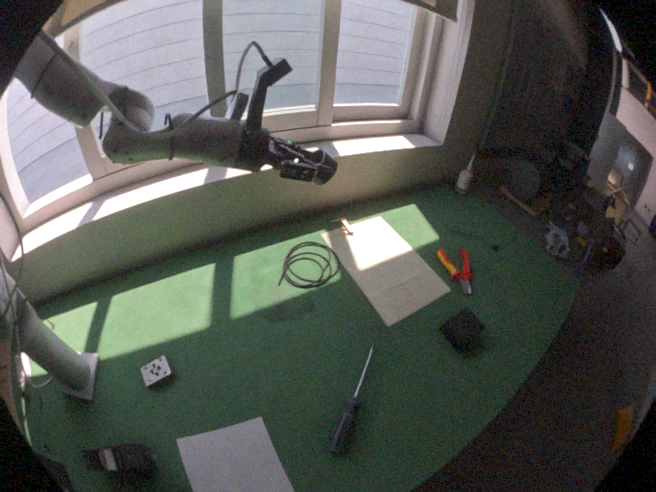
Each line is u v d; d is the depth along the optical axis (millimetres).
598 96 1118
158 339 466
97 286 533
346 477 317
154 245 603
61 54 74
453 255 727
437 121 885
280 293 592
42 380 283
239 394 413
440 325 551
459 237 793
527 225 898
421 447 355
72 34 202
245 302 565
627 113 3158
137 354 430
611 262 1995
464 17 563
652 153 2557
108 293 525
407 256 709
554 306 591
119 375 384
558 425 887
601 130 1719
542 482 623
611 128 1546
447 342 519
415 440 366
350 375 461
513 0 499
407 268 676
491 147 1051
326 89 689
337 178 779
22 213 369
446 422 387
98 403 322
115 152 233
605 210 1261
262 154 350
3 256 277
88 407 304
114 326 463
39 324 237
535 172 822
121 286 548
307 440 364
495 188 1106
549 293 629
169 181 583
